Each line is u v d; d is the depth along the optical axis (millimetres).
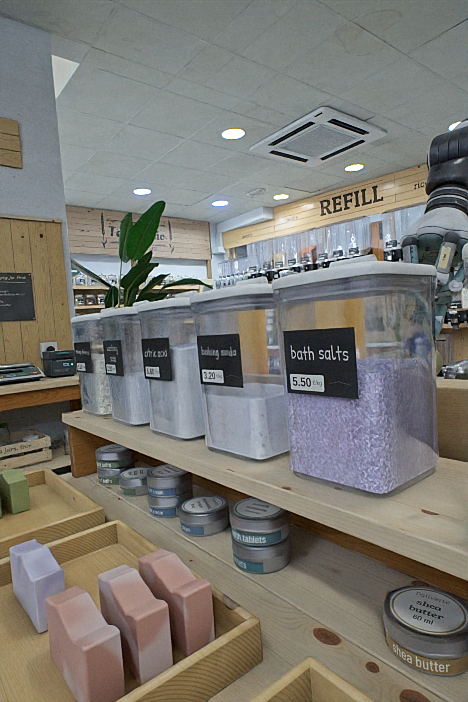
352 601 415
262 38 2675
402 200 5290
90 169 4552
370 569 466
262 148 4250
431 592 372
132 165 4526
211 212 6561
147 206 6015
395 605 359
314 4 2421
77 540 518
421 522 299
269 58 2881
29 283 2403
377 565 472
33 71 2435
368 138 4196
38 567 406
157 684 290
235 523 482
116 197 5529
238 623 359
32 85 2431
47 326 2465
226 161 4601
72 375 2270
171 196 5662
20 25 2393
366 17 2564
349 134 4072
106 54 2720
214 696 319
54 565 410
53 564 411
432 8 2530
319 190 5847
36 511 671
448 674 320
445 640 318
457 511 311
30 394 1984
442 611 348
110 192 5321
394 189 5335
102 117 3494
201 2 2345
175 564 390
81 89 3081
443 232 573
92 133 3754
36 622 389
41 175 2461
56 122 2511
